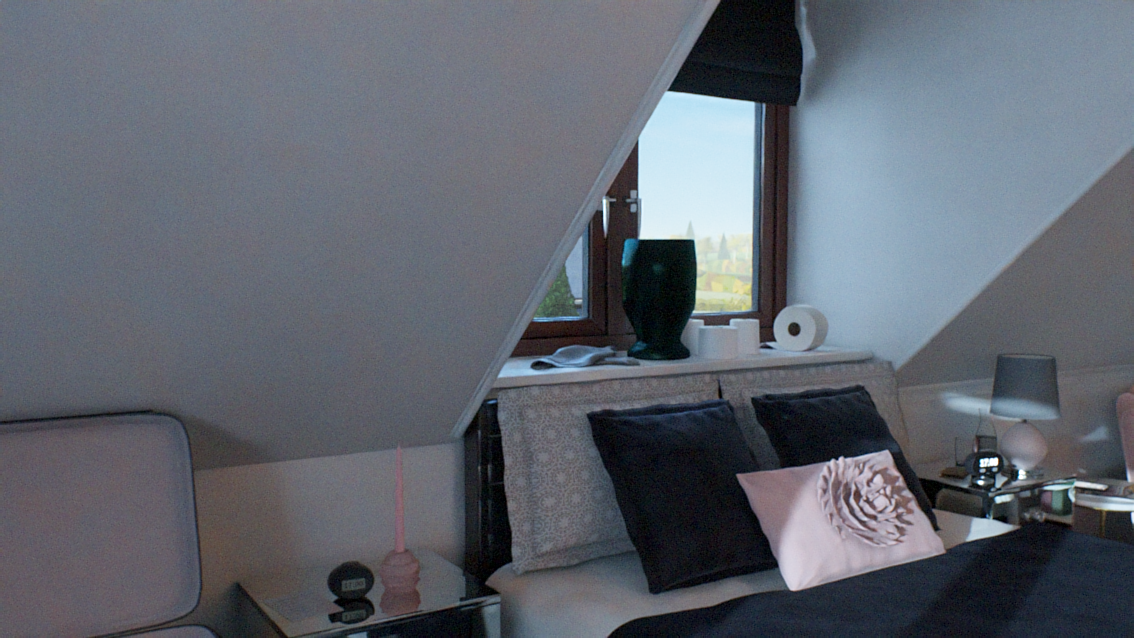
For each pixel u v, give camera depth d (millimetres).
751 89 3180
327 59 1347
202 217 1494
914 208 2965
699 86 3078
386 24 1337
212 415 1916
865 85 3107
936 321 2912
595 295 3009
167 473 1847
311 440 2125
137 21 1200
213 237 1536
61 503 1744
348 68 1372
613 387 2447
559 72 1526
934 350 3047
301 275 1684
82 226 1423
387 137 1502
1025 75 2646
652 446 2255
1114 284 3163
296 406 1999
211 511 2075
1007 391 3106
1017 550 2365
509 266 1883
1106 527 3983
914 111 2953
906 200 2989
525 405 2301
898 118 3004
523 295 1979
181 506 1844
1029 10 2630
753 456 2444
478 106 1520
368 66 1382
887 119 3039
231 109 1355
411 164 1567
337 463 2219
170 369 1757
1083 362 3707
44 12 1148
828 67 3234
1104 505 3160
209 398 1869
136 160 1365
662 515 2157
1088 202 2601
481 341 2058
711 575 2180
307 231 1603
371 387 2044
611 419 2299
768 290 3397
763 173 3358
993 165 2736
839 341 3234
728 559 2183
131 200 1418
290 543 2171
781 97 3265
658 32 1535
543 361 2570
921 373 3166
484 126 1559
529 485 2275
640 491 2195
